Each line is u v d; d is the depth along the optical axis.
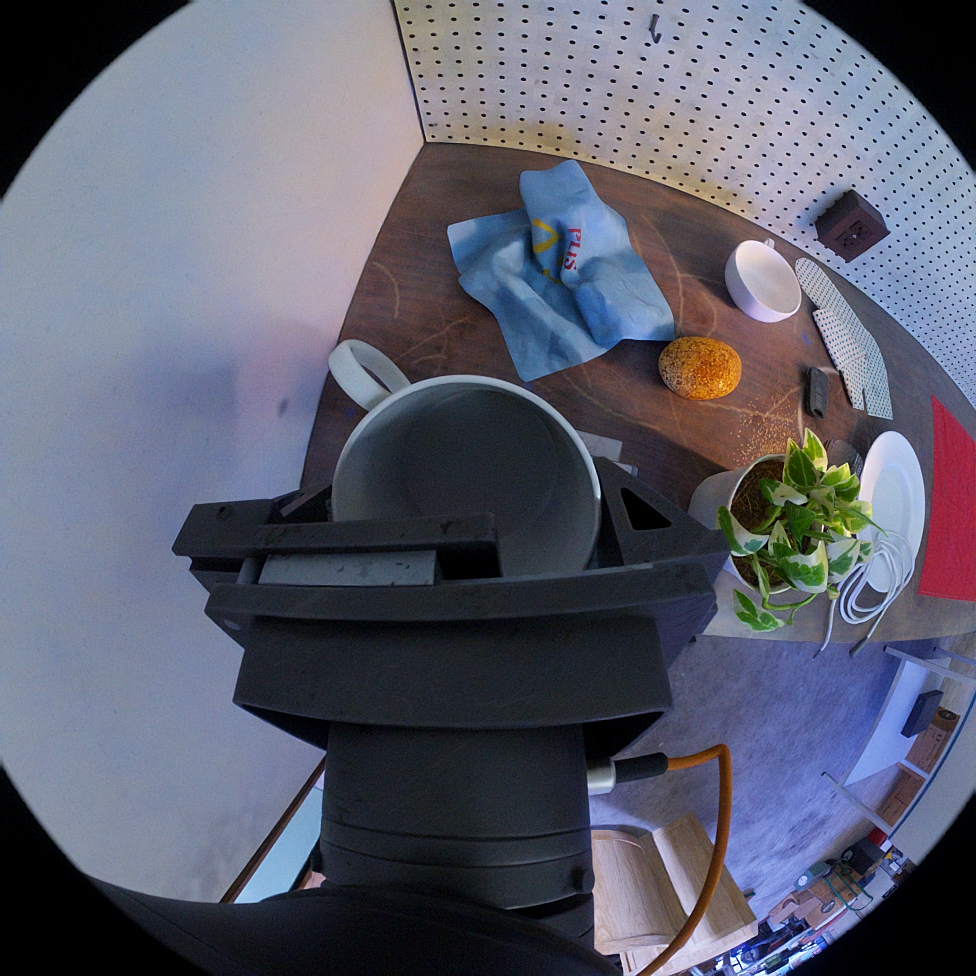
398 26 0.199
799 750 1.261
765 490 0.269
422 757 0.054
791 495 0.247
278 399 0.343
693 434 0.416
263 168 0.194
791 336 0.417
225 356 0.248
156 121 0.073
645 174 0.415
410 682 0.061
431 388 0.122
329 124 0.233
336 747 0.061
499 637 0.067
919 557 0.400
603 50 0.213
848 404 0.412
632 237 0.424
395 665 0.064
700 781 1.274
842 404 0.412
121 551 0.170
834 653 1.275
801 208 0.334
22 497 0.081
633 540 0.105
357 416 0.424
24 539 0.083
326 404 0.425
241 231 0.209
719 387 0.371
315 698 0.059
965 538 0.393
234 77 0.100
